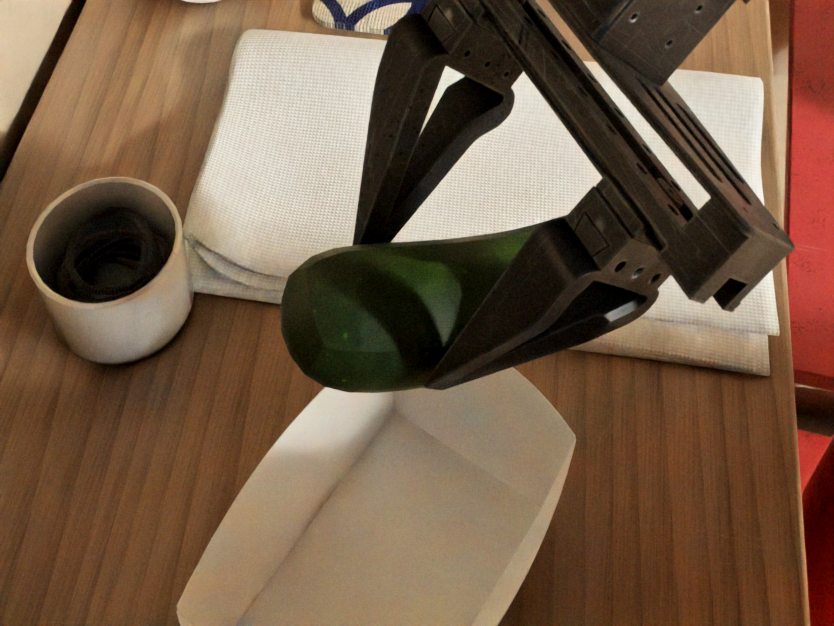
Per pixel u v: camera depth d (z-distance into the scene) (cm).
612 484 49.5
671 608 46.3
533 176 59.1
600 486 49.4
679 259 29.9
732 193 29.8
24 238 56.6
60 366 52.3
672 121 31.0
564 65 33.5
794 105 81.6
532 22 34.5
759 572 47.3
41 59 64.7
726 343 53.3
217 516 48.1
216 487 48.9
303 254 55.3
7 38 60.2
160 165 59.7
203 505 48.4
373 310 35.8
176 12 66.7
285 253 55.3
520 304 32.5
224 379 52.1
